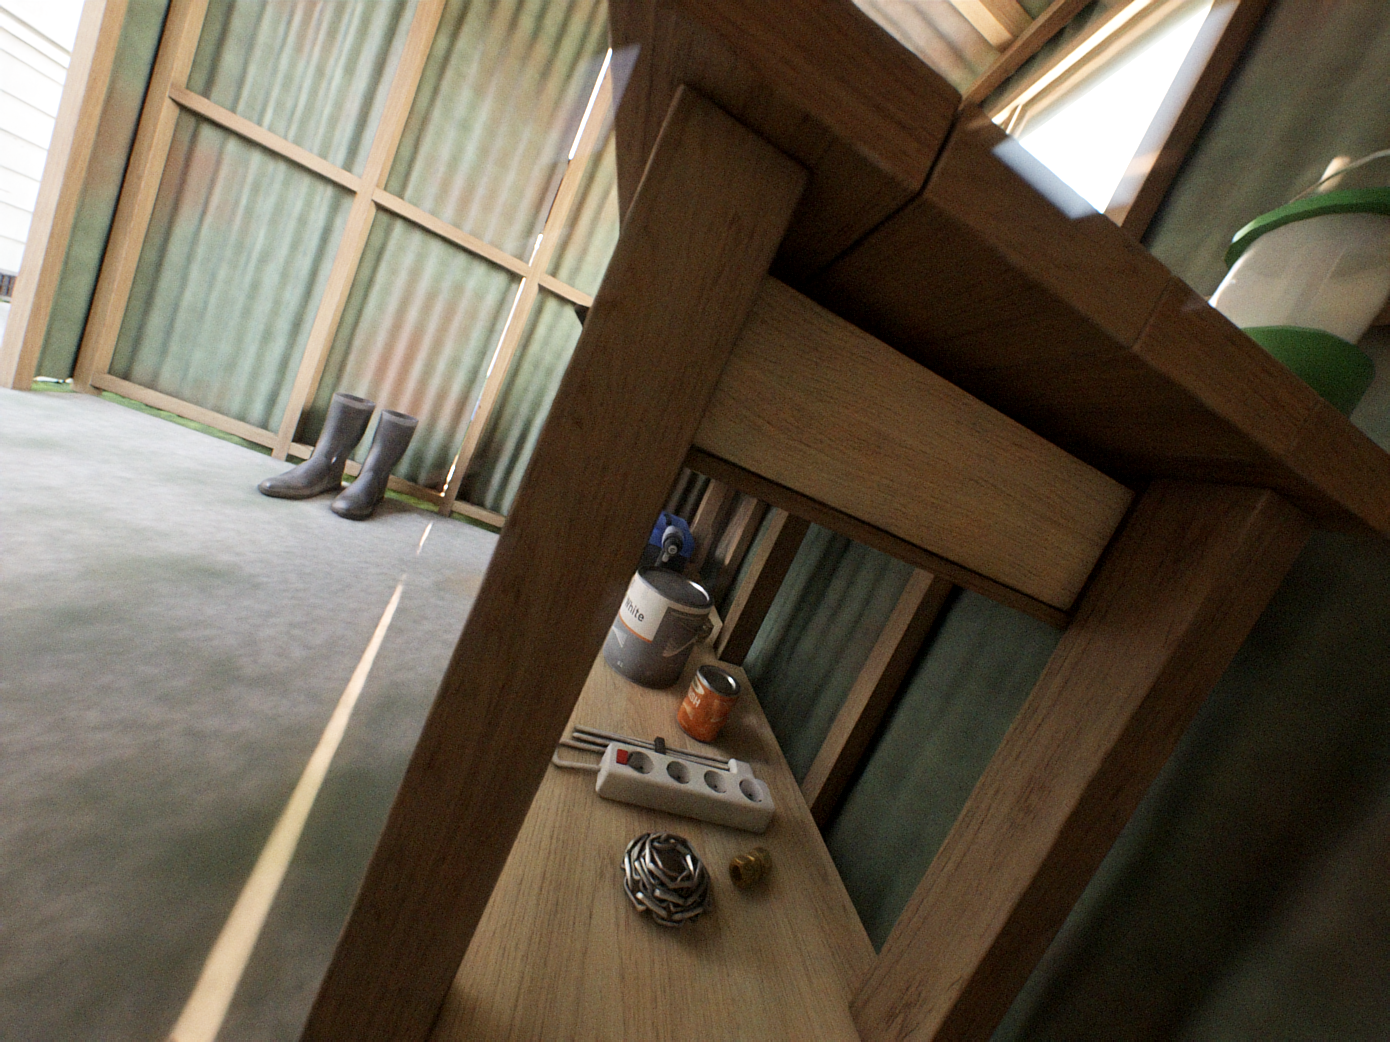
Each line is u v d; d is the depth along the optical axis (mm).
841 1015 419
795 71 165
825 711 856
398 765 688
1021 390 319
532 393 1756
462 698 216
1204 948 346
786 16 161
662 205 188
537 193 1619
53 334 1352
